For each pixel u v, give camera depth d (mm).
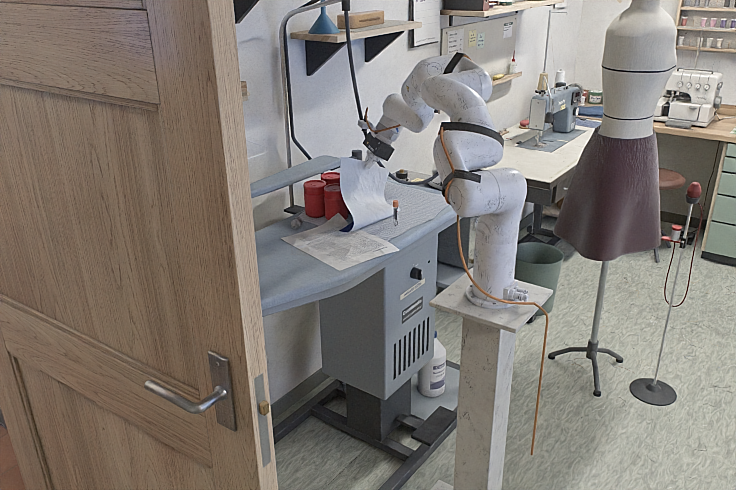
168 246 1011
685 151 4143
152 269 1059
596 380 2704
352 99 2515
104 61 921
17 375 1528
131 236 1060
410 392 2477
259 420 1038
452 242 2364
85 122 1021
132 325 1159
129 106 944
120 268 1114
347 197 1974
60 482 1636
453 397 2615
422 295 2236
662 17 2171
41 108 1079
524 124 3634
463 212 1392
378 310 2072
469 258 2354
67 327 1299
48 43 983
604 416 2571
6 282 1400
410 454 2325
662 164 4254
